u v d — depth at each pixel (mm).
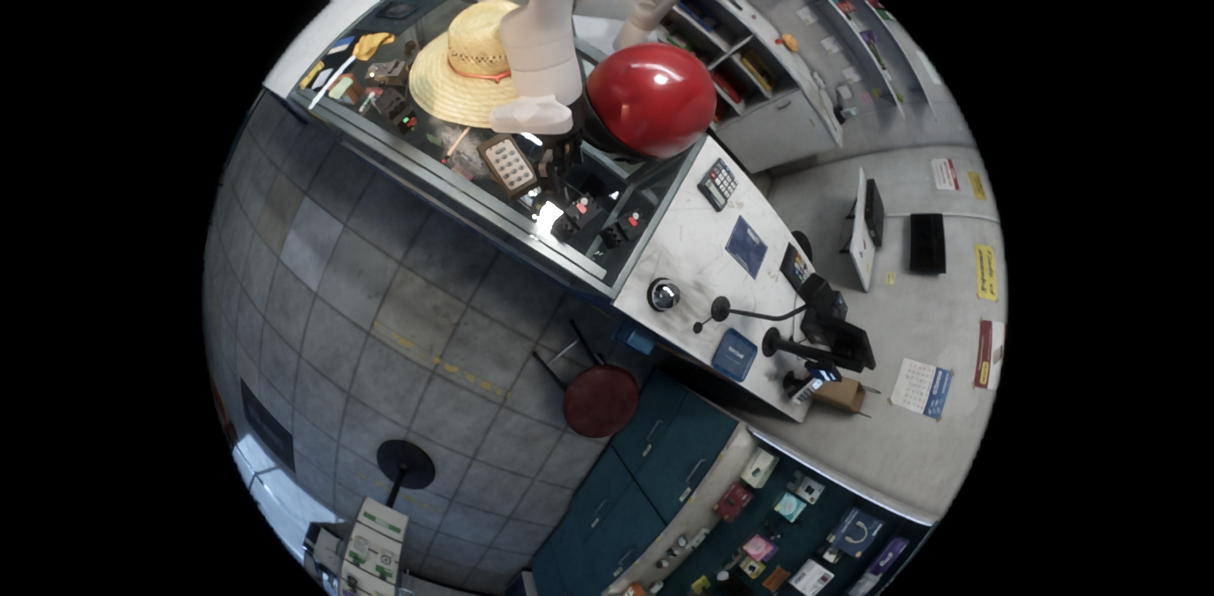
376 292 1148
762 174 2009
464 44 309
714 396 1562
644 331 742
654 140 396
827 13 498
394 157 409
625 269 609
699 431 1124
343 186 997
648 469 1231
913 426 505
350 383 1107
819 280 441
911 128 683
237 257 595
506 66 394
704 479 937
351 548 398
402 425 1238
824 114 1001
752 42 1049
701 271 676
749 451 998
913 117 601
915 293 715
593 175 859
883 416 664
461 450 1375
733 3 720
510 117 219
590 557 1103
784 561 620
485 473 1437
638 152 428
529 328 1466
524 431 1506
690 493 956
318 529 799
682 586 869
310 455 943
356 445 1115
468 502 1404
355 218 1057
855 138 1159
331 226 999
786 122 1221
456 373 1342
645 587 932
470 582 1417
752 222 733
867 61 591
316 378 1007
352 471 1090
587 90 365
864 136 1084
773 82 1144
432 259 1248
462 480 1385
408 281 1211
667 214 625
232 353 560
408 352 1237
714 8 942
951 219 517
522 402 1488
